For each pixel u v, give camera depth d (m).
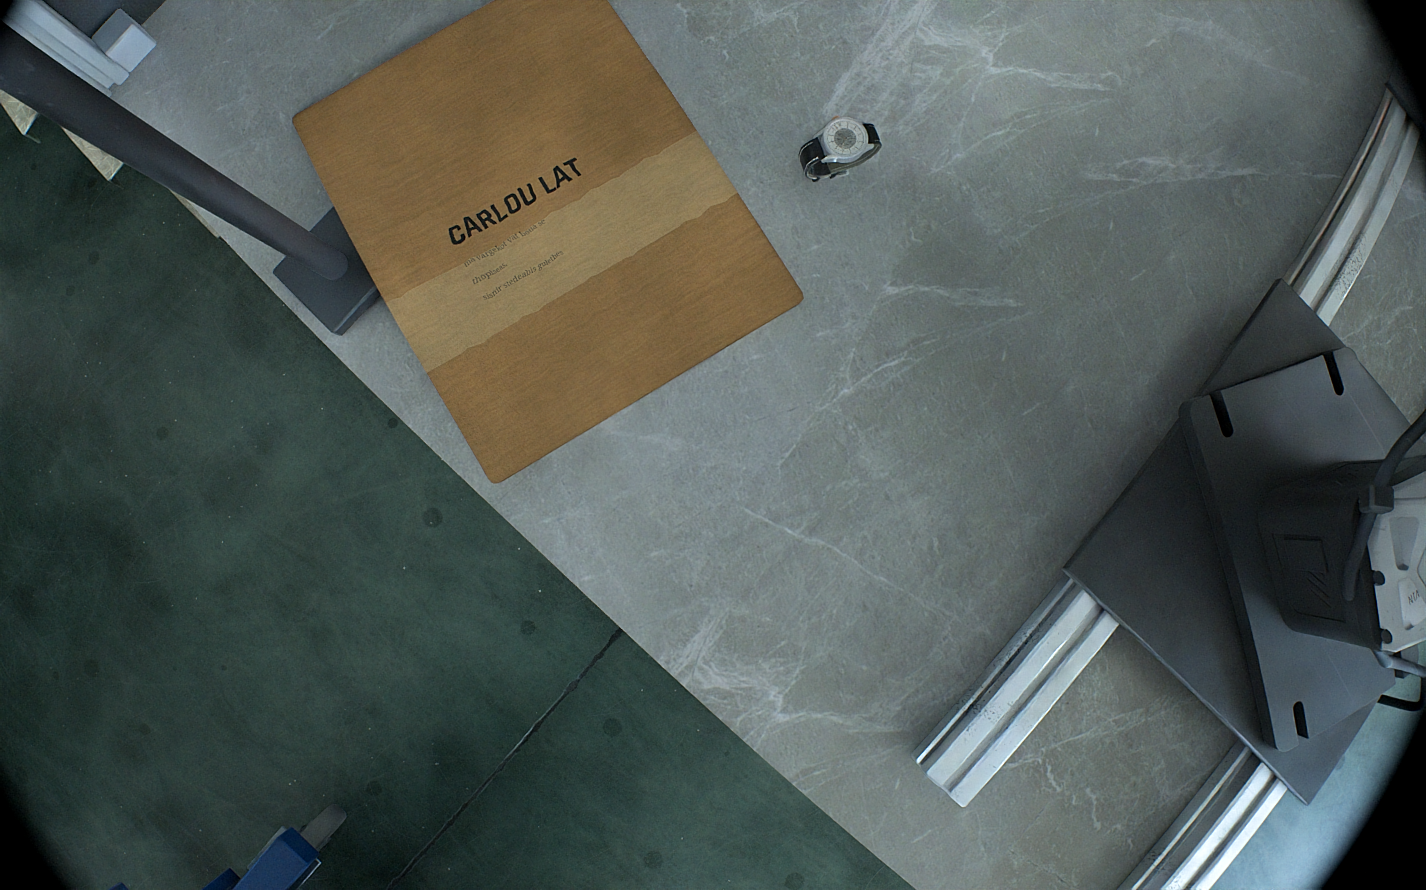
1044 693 0.355
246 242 0.416
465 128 0.418
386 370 0.406
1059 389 0.403
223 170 0.422
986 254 0.412
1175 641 0.351
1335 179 0.417
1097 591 0.354
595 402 0.400
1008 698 0.354
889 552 0.393
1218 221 0.414
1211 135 0.420
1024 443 0.399
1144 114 0.422
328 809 1.014
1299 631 0.335
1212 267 0.410
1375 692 0.335
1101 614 0.360
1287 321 0.369
